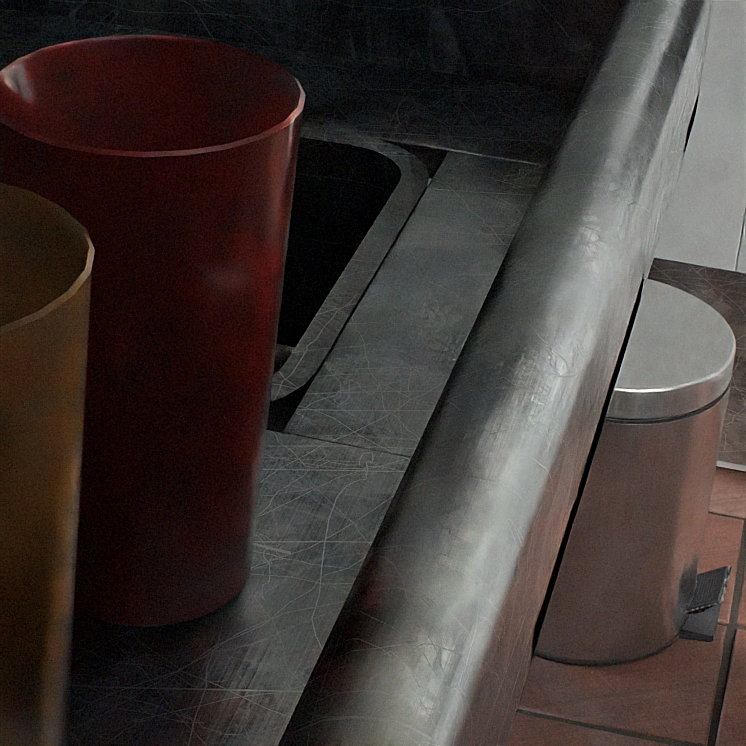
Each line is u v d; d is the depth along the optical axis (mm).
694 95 876
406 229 750
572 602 1845
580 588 1835
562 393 520
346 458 600
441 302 697
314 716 389
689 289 2101
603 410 645
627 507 1785
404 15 897
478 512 455
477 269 723
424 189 785
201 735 481
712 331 1827
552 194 622
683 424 1755
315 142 825
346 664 402
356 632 413
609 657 1878
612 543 1806
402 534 446
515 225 759
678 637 1928
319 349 661
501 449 481
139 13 933
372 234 744
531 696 1838
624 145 662
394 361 657
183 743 478
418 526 448
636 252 668
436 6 890
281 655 511
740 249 2063
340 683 396
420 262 725
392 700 391
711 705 1840
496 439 484
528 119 859
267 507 573
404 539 444
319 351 660
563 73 889
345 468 595
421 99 873
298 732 386
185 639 515
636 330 1819
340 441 609
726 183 2030
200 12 924
